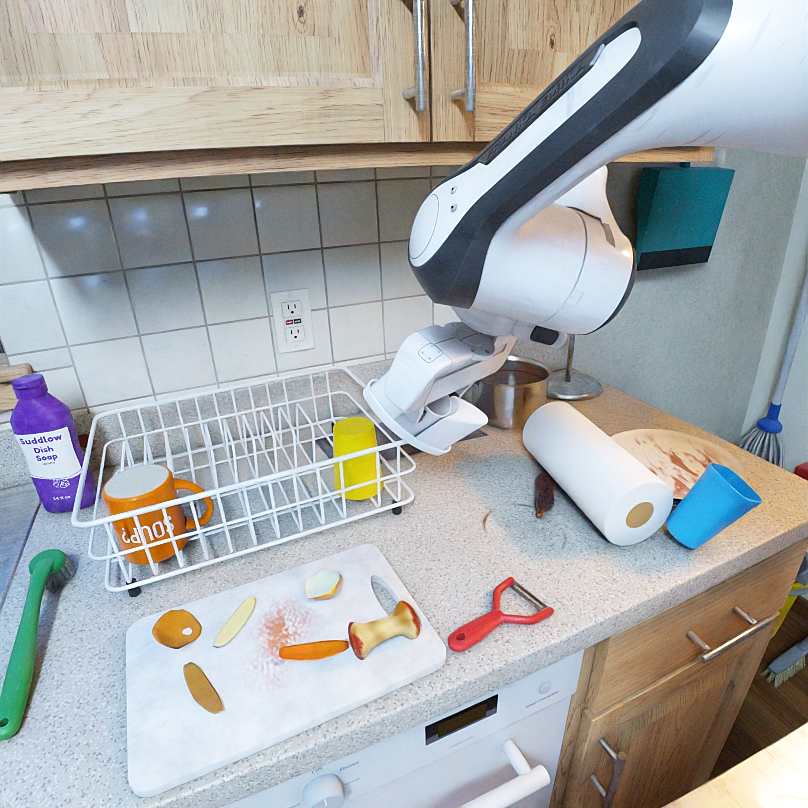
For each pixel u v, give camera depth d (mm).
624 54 234
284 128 518
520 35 577
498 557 634
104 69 445
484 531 681
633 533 632
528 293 368
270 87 498
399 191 916
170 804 387
